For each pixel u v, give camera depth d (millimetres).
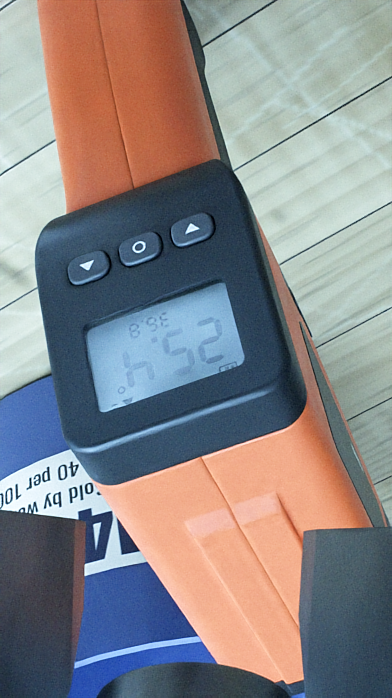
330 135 387
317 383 274
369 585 126
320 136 387
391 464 508
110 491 258
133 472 254
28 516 127
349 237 418
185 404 247
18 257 404
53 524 137
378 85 377
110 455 250
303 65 368
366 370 466
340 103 379
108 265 266
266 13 354
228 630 292
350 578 132
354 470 287
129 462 252
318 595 144
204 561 275
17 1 341
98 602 378
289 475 260
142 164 283
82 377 256
